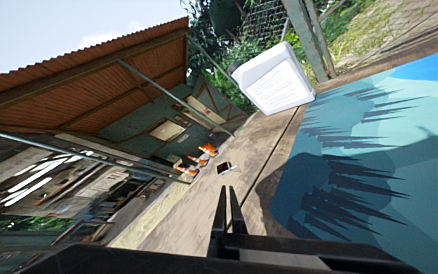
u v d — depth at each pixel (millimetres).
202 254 126
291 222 98
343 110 165
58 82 981
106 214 3716
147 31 1215
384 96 140
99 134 2051
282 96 259
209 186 235
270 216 113
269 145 215
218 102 2726
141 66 1547
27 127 1121
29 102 1024
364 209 78
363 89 174
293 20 981
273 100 281
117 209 4060
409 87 128
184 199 259
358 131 125
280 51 179
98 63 1097
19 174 2110
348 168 103
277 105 292
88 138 1792
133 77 1487
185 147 2940
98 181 3785
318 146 142
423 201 66
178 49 1754
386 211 71
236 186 181
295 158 150
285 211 107
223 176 231
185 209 222
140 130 2405
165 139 4796
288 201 113
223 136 2749
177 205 257
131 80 1623
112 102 1672
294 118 237
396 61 178
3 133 867
